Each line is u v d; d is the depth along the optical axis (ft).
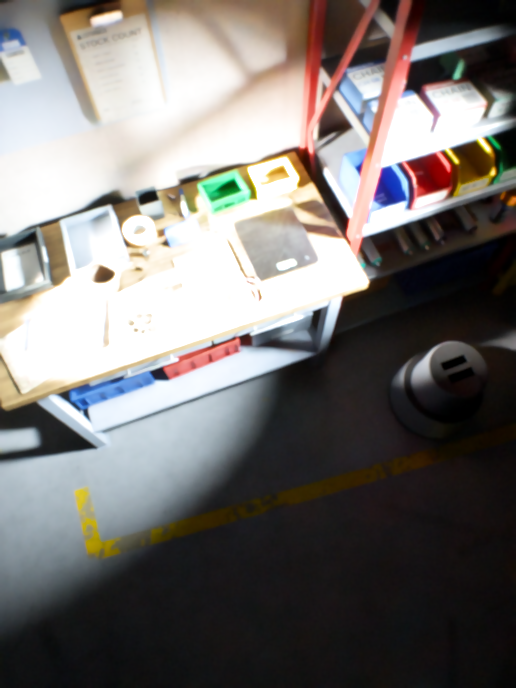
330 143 6.311
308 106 5.703
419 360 7.534
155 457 7.676
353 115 4.956
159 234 5.924
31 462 7.694
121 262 5.679
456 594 6.730
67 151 5.344
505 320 8.519
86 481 7.545
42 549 7.138
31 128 4.894
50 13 4.058
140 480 7.530
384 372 8.171
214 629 6.640
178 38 4.695
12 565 7.054
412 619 6.618
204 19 4.623
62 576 6.975
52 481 7.558
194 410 7.986
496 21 3.788
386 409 7.898
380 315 8.187
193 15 4.554
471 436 7.668
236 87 5.402
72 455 7.725
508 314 8.567
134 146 5.604
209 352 7.108
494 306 8.643
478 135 4.888
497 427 7.716
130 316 5.451
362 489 7.377
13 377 5.177
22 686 6.406
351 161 5.806
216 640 6.583
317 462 7.571
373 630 6.577
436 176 5.871
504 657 6.389
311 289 5.531
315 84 5.463
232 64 5.140
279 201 6.088
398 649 6.472
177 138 5.721
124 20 4.232
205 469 7.575
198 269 5.674
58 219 6.142
